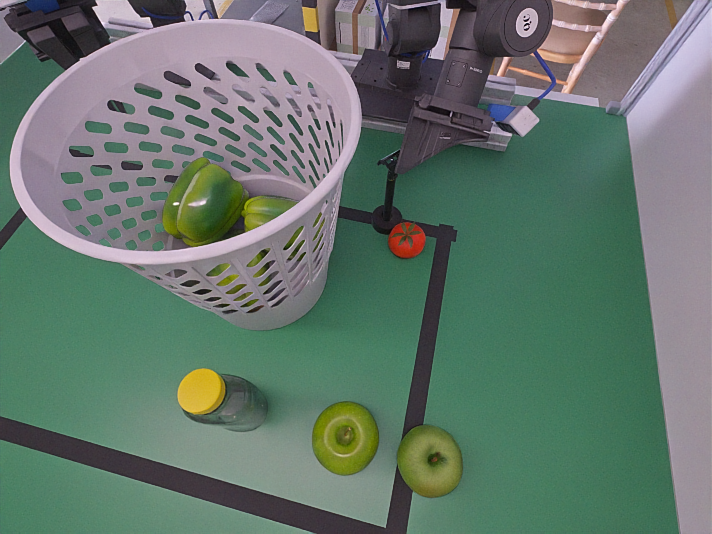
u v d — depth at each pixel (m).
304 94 0.410
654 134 0.640
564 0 1.368
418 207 0.642
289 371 0.511
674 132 0.589
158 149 0.707
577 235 0.615
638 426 0.478
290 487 0.447
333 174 0.285
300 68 0.391
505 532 0.426
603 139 0.718
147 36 0.373
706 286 0.464
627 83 2.153
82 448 0.467
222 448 0.467
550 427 0.478
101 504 0.439
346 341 0.531
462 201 0.648
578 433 0.474
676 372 0.481
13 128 0.734
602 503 0.439
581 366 0.514
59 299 0.562
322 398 0.495
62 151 0.341
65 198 0.326
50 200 0.303
